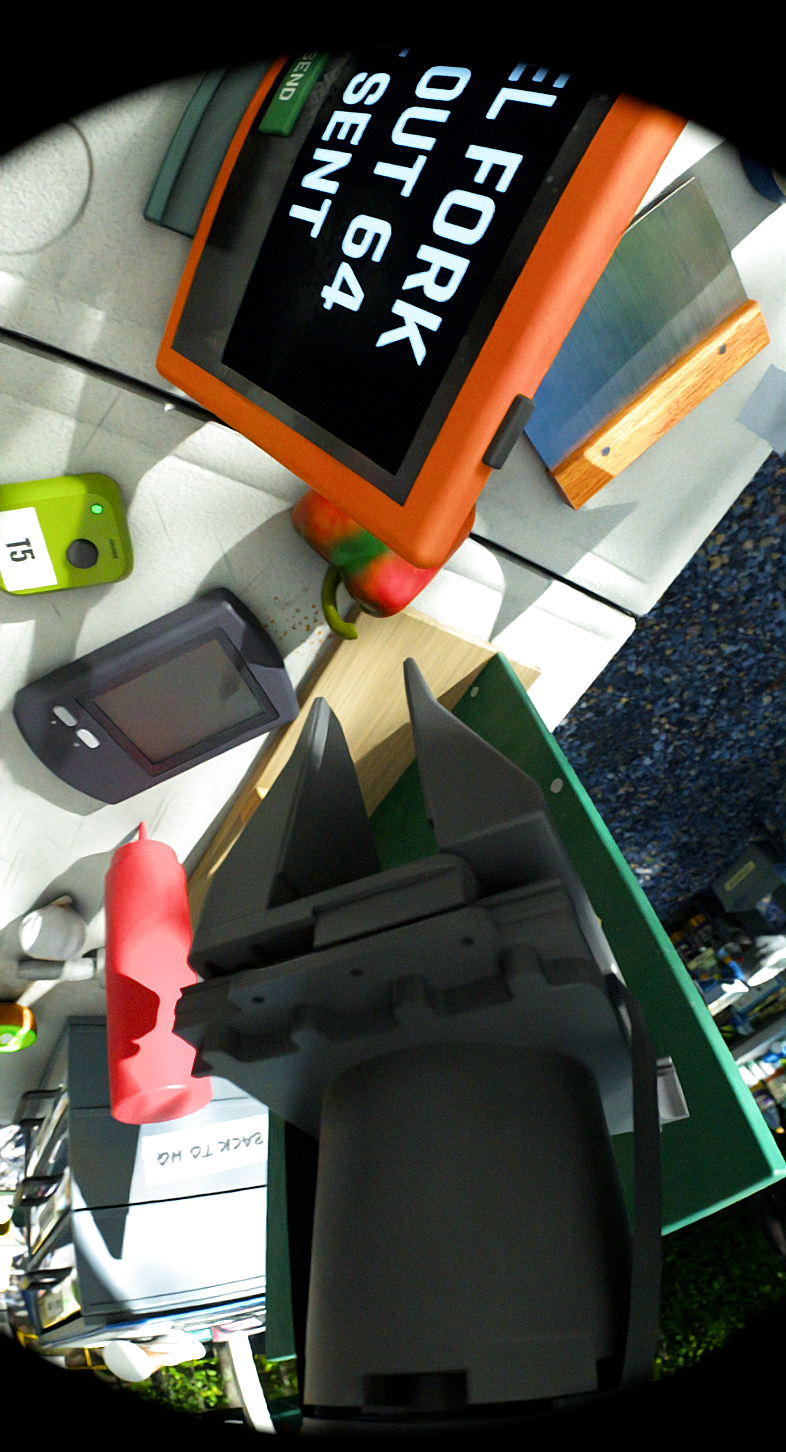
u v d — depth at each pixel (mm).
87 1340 463
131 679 339
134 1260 457
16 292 224
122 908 366
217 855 476
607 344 306
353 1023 108
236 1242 509
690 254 283
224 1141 577
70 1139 507
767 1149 161
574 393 320
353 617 374
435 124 146
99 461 281
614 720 1766
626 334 305
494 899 104
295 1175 125
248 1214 534
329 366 184
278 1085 117
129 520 305
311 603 369
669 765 2022
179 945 358
